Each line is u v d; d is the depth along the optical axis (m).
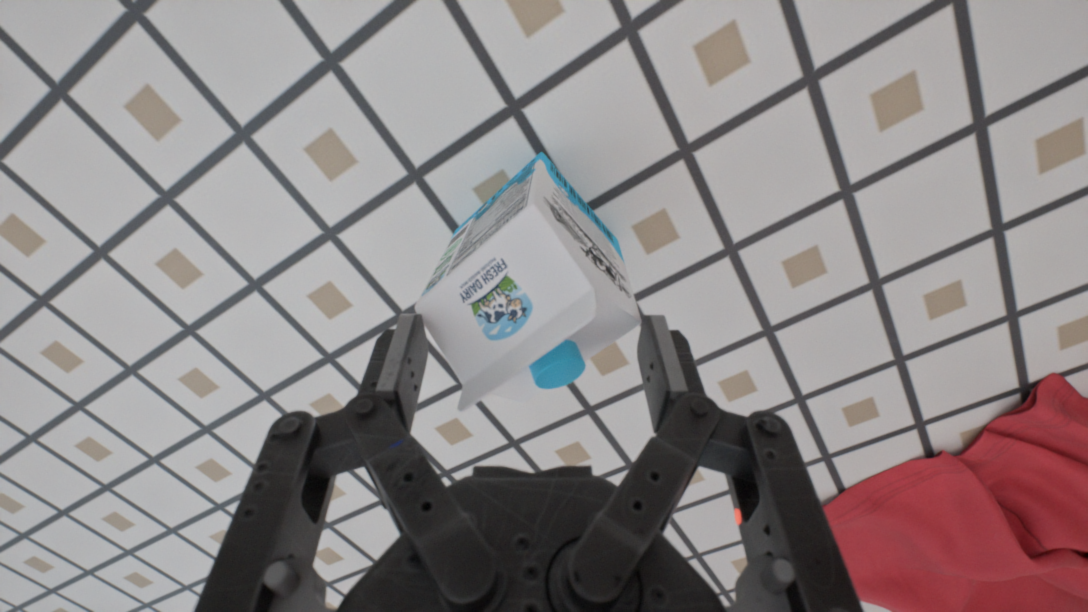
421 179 0.235
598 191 0.235
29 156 0.235
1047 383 0.281
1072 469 0.295
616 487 0.121
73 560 0.408
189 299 0.274
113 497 0.364
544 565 0.105
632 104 0.215
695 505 0.348
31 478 0.356
